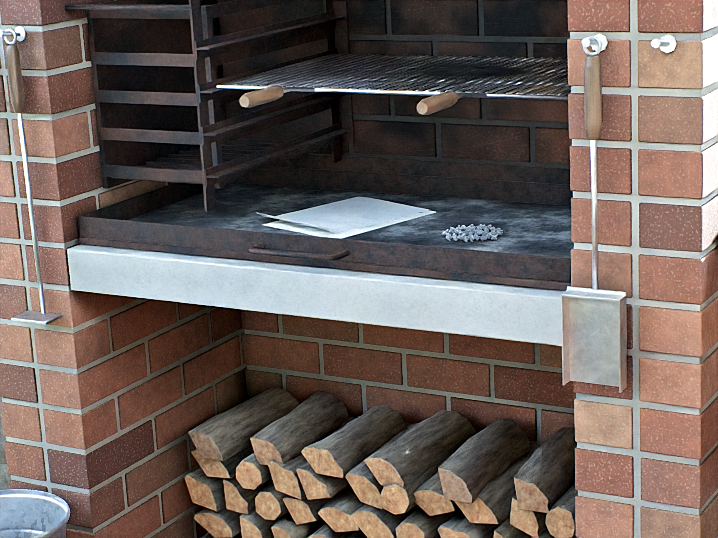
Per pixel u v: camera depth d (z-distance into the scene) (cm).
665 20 240.0
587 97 244.6
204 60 295.2
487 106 323.2
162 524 348.2
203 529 361.6
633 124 247.1
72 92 309.0
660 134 244.8
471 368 340.3
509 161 323.9
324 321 356.3
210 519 343.8
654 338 253.8
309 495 327.2
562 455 315.6
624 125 247.3
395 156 337.1
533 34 314.2
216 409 363.0
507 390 337.4
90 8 301.8
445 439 331.2
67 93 307.8
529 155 321.3
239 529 343.7
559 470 310.6
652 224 249.2
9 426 330.6
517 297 264.6
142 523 340.9
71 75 308.4
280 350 364.4
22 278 318.5
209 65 298.1
